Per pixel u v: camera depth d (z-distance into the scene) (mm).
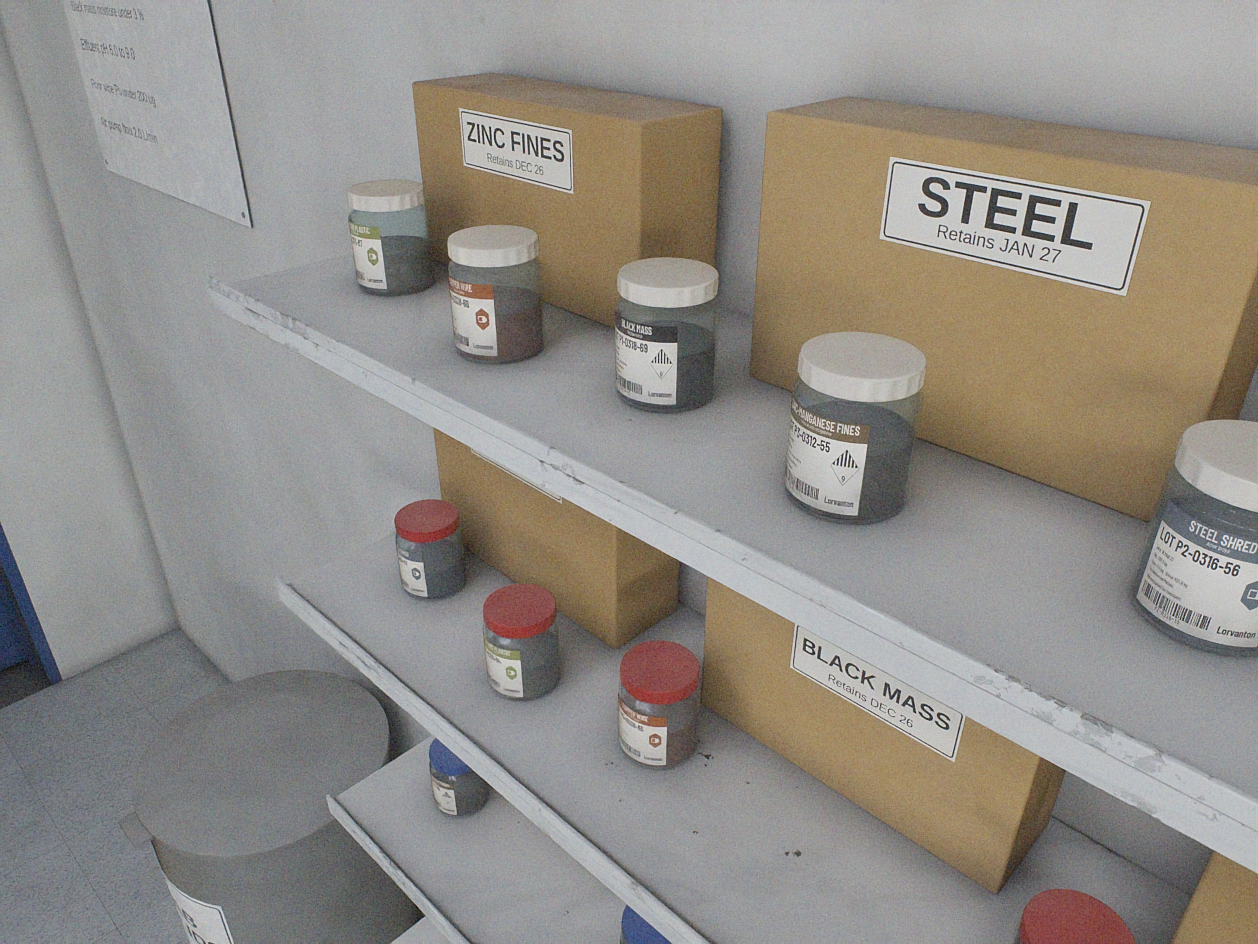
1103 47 562
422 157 908
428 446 1323
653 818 790
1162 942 690
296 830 1446
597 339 778
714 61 760
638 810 797
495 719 889
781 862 752
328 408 1510
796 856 757
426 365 733
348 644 970
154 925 1956
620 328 648
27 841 2135
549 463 597
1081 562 506
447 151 876
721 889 731
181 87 1459
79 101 1811
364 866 1576
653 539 550
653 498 540
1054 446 561
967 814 715
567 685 929
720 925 705
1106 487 547
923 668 442
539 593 909
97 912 1981
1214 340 480
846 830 779
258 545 2003
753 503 558
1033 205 519
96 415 2414
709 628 854
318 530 1730
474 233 727
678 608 1033
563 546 972
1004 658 440
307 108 1227
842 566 503
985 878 725
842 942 693
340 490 1594
